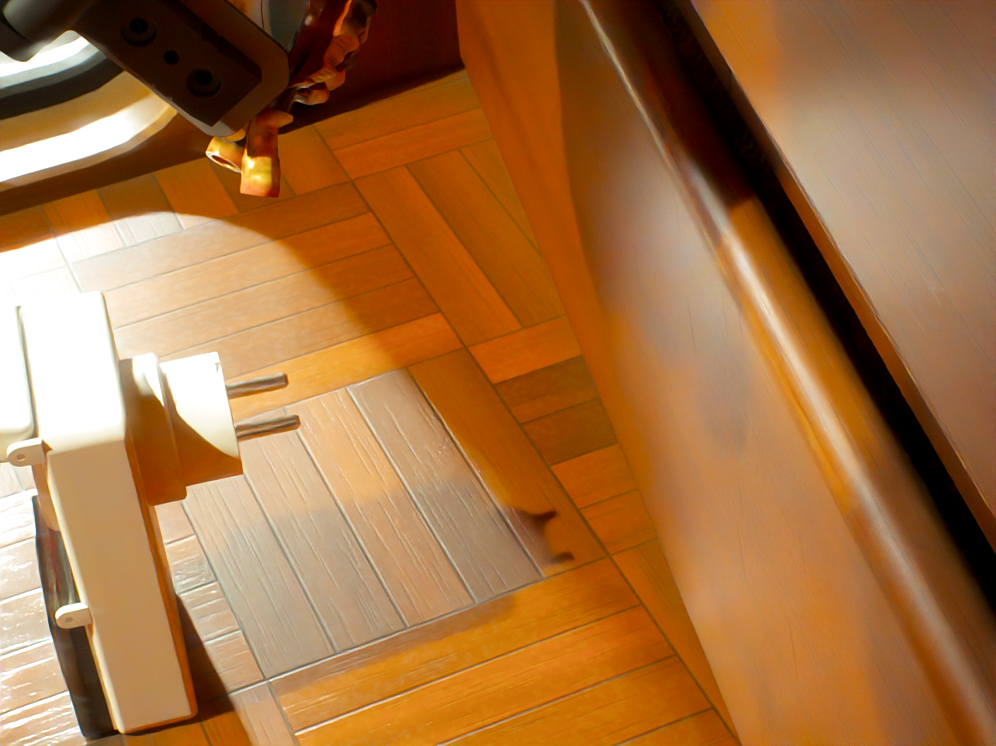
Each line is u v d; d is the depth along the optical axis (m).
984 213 0.310
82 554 0.576
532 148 0.691
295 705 0.638
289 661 0.651
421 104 0.885
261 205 0.836
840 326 0.599
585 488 0.703
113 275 0.806
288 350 0.766
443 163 0.851
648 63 0.533
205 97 0.388
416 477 0.711
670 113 0.516
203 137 0.858
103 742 0.631
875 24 0.341
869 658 0.416
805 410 0.434
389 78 0.894
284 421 0.592
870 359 0.581
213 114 0.392
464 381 0.748
